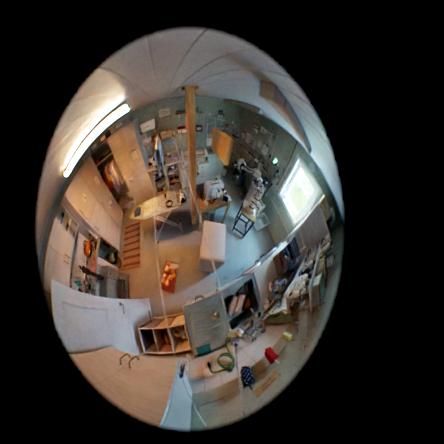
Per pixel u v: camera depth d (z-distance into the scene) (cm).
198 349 72.3
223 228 139.9
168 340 98.3
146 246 228.0
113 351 28.1
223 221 236.7
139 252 220.4
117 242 214.6
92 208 124.3
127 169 189.3
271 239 213.5
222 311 91.5
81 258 101.9
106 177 172.4
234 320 97.5
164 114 161.0
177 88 52.2
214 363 49.2
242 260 200.9
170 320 122.6
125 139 134.8
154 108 140.5
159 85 31.6
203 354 67.8
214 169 293.3
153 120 149.7
